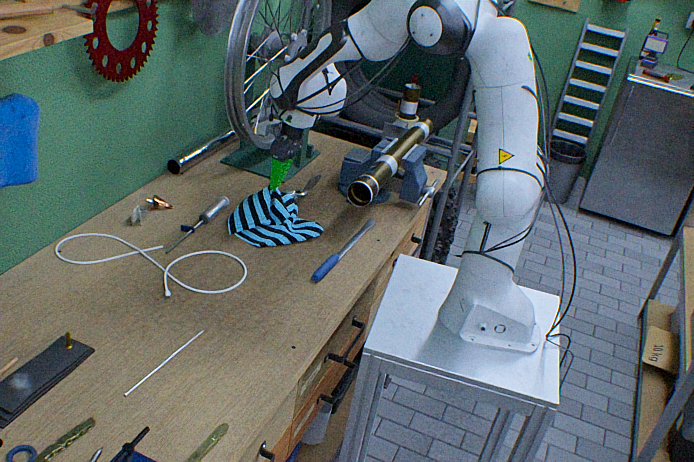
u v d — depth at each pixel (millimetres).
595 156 4281
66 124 1529
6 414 1153
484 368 1370
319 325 1477
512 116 1202
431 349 1401
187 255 1631
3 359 1281
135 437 1055
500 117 1208
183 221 1764
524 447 1390
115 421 1190
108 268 1558
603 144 3877
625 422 2666
